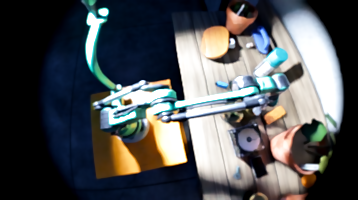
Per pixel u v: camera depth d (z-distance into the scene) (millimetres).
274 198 488
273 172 522
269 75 664
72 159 1203
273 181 510
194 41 695
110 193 1145
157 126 602
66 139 1257
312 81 532
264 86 302
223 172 513
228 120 512
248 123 581
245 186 501
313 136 356
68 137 1265
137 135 541
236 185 501
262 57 695
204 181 499
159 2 1927
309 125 371
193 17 749
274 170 525
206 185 495
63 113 1336
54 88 1412
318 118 496
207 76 638
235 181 505
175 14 747
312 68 521
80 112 1356
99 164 534
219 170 515
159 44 1682
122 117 346
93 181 1162
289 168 530
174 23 725
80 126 1312
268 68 558
